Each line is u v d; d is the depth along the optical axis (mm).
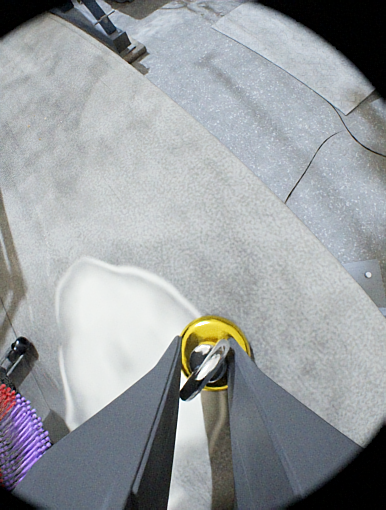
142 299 131
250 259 120
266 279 116
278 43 976
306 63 923
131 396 60
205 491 106
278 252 117
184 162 140
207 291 123
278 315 112
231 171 131
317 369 103
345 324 102
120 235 144
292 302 111
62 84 186
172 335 123
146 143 150
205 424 112
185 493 108
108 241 146
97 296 140
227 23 1087
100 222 150
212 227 128
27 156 181
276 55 979
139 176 147
